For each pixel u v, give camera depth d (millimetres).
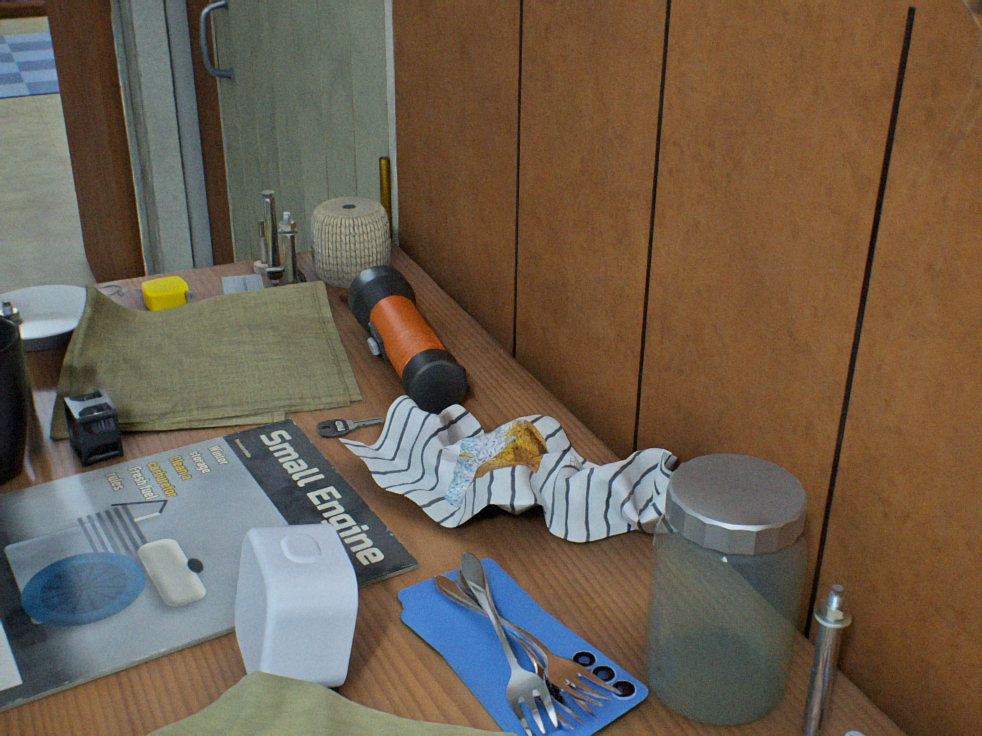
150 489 815
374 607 713
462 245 1104
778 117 649
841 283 627
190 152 2185
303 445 869
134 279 1144
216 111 2002
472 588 708
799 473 692
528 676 644
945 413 575
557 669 649
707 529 580
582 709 627
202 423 899
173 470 837
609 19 791
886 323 601
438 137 1108
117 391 937
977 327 546
